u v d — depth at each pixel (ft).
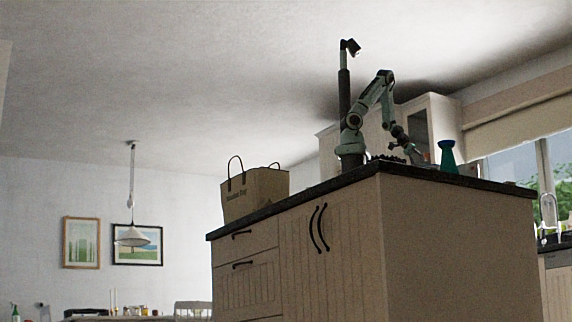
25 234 19.521
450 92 18.816
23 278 19.327
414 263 7.110
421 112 18.654
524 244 8.504
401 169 7.065
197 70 15.553
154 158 21.997
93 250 21.251
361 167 7.039
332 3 13.125
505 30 14.984
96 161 21.360
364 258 7.068
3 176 19.072
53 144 18.972
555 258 13.849
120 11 12.017
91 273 21.140
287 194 9.662
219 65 15.461
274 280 8.422
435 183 7.498
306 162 24.365
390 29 14.593
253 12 13.081
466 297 7.608
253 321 8.817
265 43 14.624
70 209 20.797
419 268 7.152
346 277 7.294
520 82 17.044
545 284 14.029
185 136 20.237
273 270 8.456
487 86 17.897
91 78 14.883
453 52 16.096
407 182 7.194
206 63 15.235
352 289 7.212
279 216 8.369
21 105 15.538
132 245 20.240
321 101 18.693
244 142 21.560
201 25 13.290
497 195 8.251
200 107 18.013
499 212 8.232
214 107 18.163
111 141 19.647
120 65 14.502
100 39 13.012
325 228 7.608
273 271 8.455
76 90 15.394
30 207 19.728
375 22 14.184
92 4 11.484
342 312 7.336
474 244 7.823
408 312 6.959
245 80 16.589
